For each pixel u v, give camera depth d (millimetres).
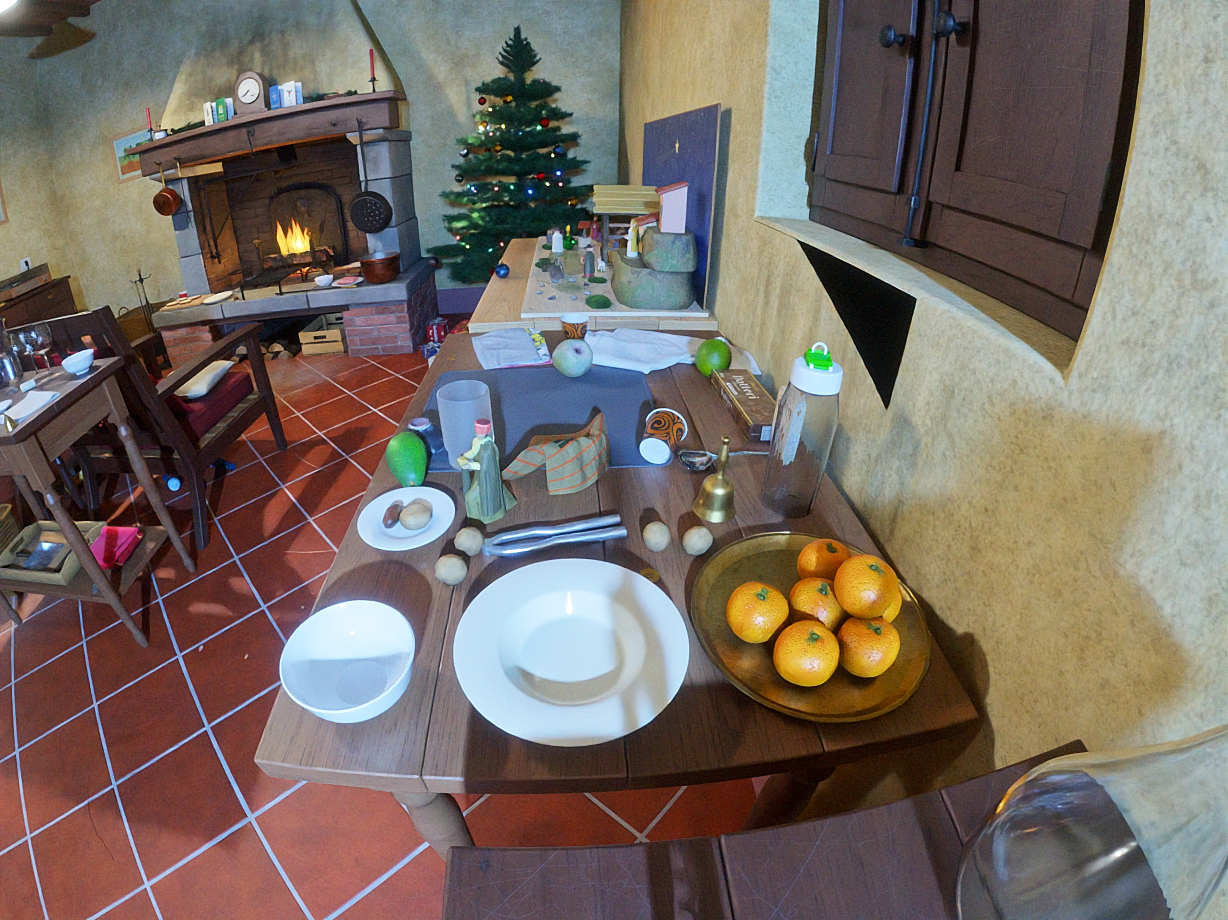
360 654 450
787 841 249
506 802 1012
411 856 895
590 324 1287
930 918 197
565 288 1497
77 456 1563
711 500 628
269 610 1434
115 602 1149
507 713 386
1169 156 193
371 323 3051
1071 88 317
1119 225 250
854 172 741
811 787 567
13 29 1753
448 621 503
